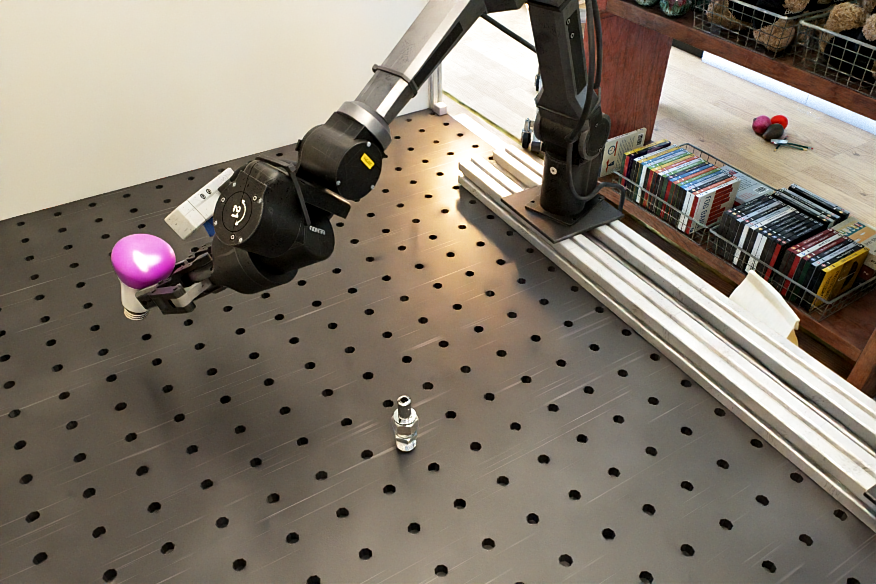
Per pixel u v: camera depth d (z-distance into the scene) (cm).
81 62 99.9
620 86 238.4
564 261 95.9
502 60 375.7
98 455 73.0
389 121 63.6
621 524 66.9
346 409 77.8
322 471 71.7
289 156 121.4
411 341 86.1
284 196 58.6
